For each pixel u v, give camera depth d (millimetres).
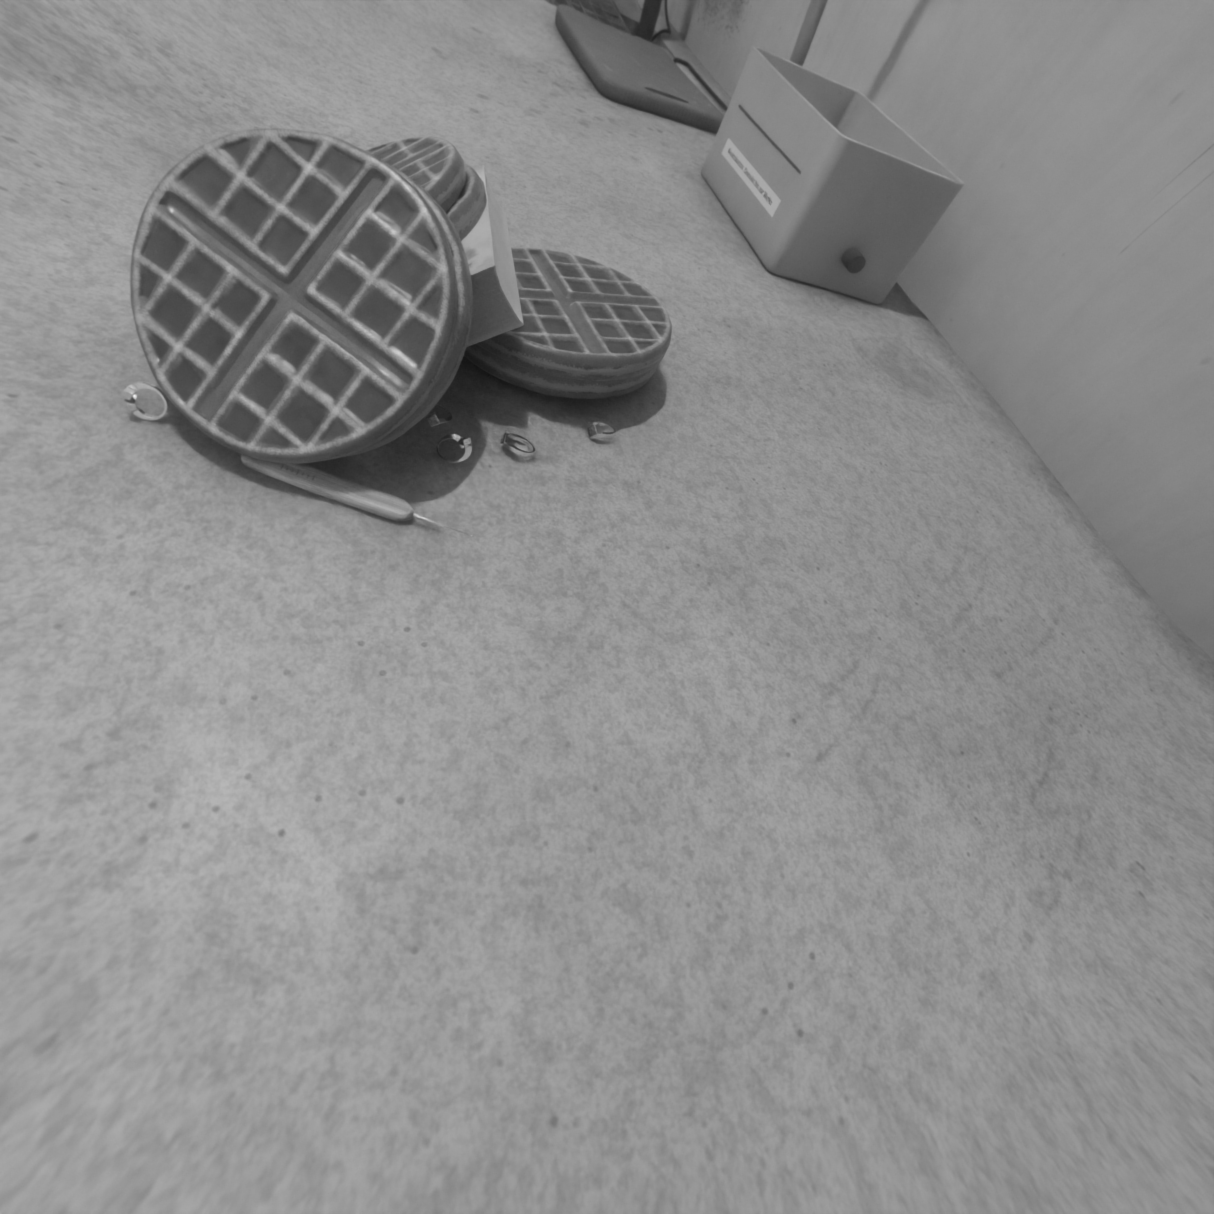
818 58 1101
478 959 249
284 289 329
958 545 546
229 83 611
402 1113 212
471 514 385
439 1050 226
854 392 653
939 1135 265
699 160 975
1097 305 671
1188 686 539
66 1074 199
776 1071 257
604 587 386
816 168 681
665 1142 231
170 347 326
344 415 331
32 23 529
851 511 521
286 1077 208
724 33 1397
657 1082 242
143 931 218
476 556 367
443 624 334
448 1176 207
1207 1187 299
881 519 529
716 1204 227
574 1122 226
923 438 645
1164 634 581
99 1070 200
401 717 297
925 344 812
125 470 324
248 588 310
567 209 693
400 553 351
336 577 329
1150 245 642
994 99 799
